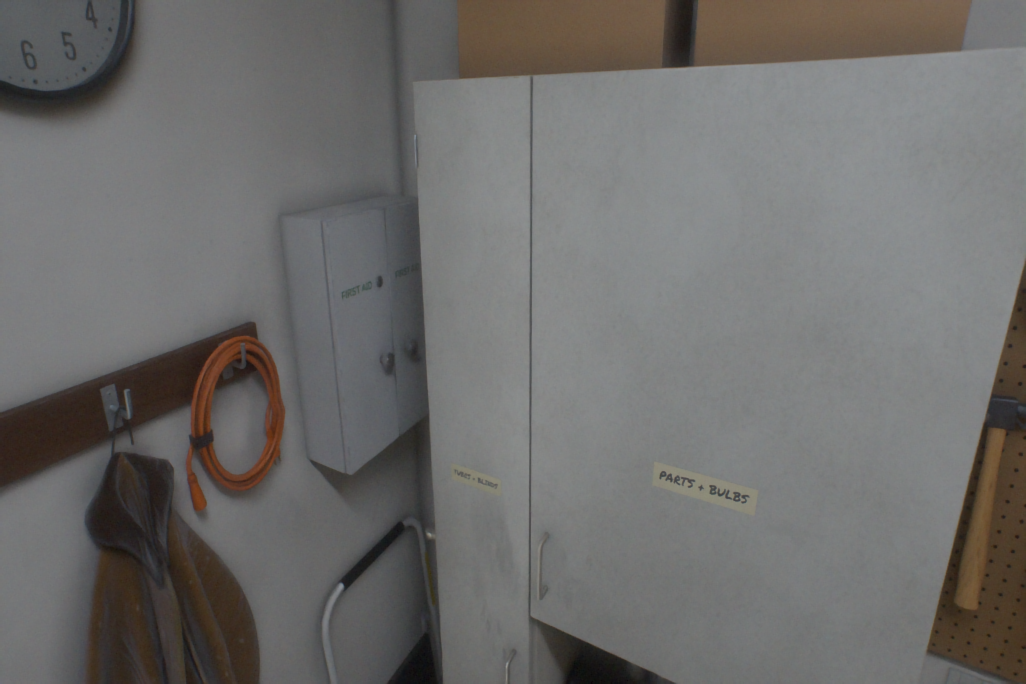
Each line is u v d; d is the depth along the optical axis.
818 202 0.670
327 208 1.229
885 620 0.747
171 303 0.965
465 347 0.994
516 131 0.845
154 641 0.957
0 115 0.734
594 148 0.791
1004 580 1.005
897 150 0.620
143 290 0.920
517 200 0.872
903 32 0.656
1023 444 0.944
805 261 0.692
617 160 0.779
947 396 0.652
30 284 0.782
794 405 0.739
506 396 0.975
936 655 1.112
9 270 0.760
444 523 1.131
